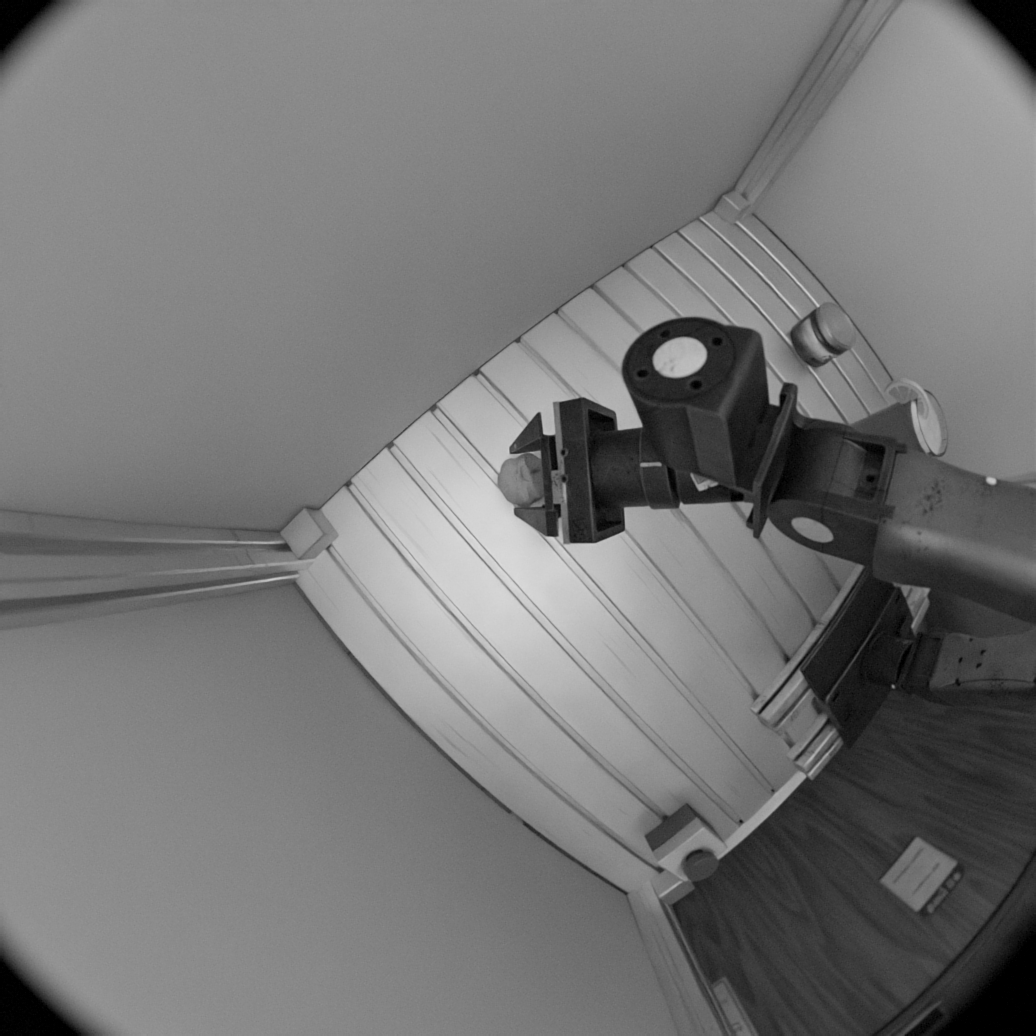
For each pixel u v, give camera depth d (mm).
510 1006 110
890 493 124
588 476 251
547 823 351
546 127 153
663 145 224
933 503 105
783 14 84
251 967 59
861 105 162
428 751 343
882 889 328
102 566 124
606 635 374
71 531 113
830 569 385
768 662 372
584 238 300
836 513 144
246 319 141
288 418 228
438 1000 95
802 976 269
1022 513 66
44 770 53
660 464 224
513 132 145
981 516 84
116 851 58
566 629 374
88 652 113
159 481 165
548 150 172
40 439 80
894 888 301
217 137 64
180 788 112
